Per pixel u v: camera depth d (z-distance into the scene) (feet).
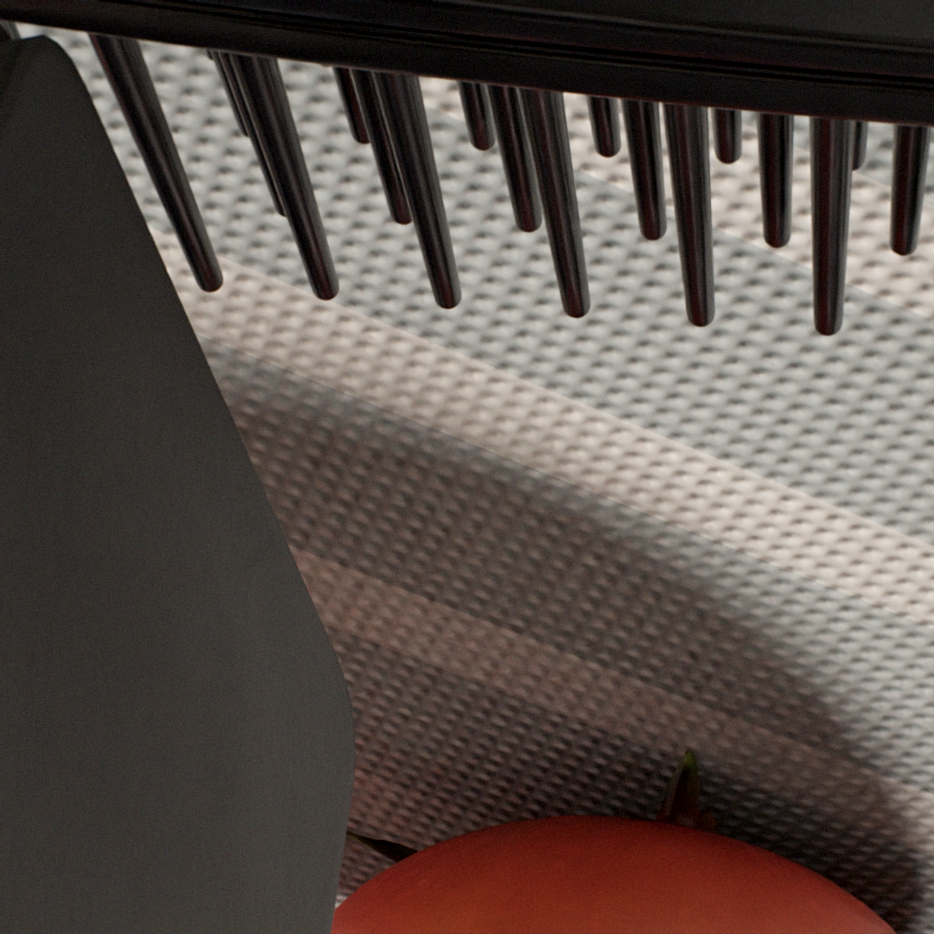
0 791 0.181
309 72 0.388
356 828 0.593
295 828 0.246
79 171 0.212
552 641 0.507
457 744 0.550
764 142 0.311
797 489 0.448
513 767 0.553
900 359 0.413
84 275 0.210
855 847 0.549
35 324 0.198
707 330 0.418
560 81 0.271
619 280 0.412
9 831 0.181
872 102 0.264
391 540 0.490
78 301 0.208
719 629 0.490
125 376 0.216
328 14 0.269
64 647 0.195
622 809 0.558
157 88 0.399
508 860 0.506
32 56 0.205
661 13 0.261
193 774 0.220
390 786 0.573
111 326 0.214
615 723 0.528
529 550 0.482
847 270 0.398
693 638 0.495
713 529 0.464
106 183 0.217
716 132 0.334
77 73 0.214
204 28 0.275
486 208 0.405
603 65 0.267
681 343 0.422
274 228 0.421
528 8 0.263
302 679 0.254
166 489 0.222
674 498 0.458
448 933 0.493
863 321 0.408
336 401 0.457
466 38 0.269
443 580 0.498
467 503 0.474
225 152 0.408
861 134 0.329
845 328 0.410
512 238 0.410
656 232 0.335
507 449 0.457
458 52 0.270
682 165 0.294
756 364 0.422
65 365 0.203
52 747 0.191
